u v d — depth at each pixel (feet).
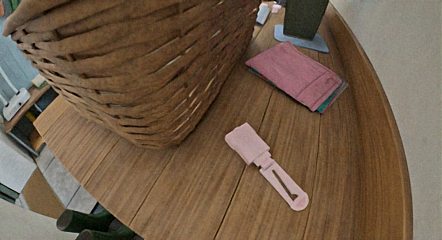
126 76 0.304
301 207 0.523
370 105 0.670
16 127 3.163
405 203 0.297
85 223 2.038
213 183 0.593
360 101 0.785
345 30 1.234
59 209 2.695
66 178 3.238
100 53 0.243
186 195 0.562
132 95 0.354
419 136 0.355
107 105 0.389
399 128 0.478
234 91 0.902
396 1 0.506
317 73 0.956
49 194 2.864
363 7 0.963
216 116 0.790
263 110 0.819
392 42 0.584
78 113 0.799
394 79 0.560
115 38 0.228
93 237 1.670
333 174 0.605
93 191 0.539
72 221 1.756
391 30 0.589
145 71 0.320
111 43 0.235
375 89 0.646
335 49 1.349
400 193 0.329
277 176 0.610
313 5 1.079
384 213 0.363
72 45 0.201
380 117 0.564
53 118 0.772
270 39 1.354
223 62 0.731
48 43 0.212
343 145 0.691
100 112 0.463
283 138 0.719
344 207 0.515
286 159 0.655
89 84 0.296
